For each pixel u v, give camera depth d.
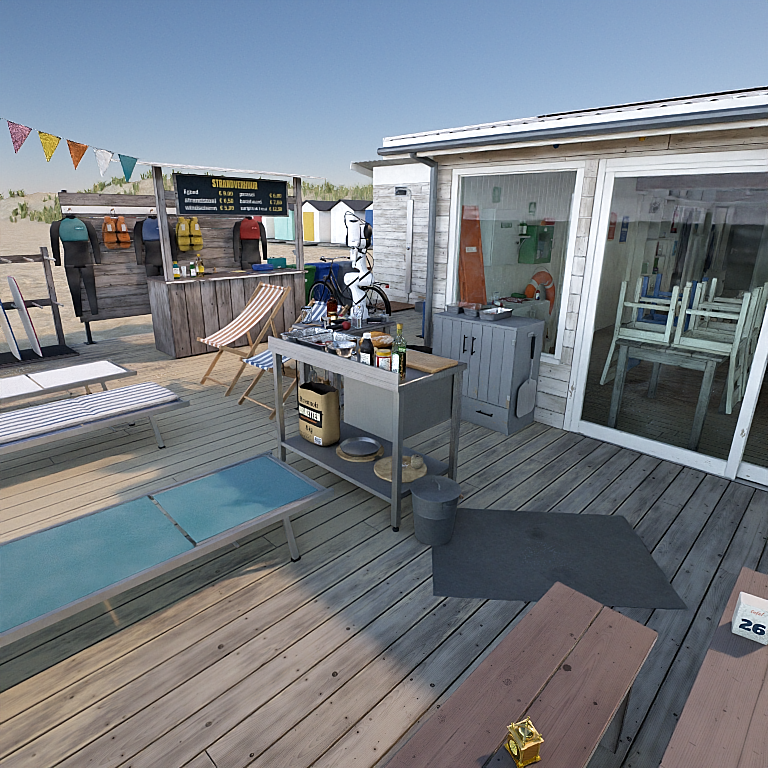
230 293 6.378
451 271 4.628
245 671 1.913
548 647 1.490
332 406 3.291
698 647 2.041
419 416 2.757
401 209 9.711
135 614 2.179
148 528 2.256
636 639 1.521
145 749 1.622
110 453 3.656
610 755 1.622
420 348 4.749
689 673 1.922
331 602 2.267
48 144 4.525
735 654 1.097
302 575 2.436
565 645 1.498
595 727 1.253
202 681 1.868
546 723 1.262
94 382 4.287
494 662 1.438
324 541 2.696
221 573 2.441
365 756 1.614
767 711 0.967
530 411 4.153
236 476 2.717
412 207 9.456
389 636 2.085
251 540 2.697
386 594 2.320
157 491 2.558
